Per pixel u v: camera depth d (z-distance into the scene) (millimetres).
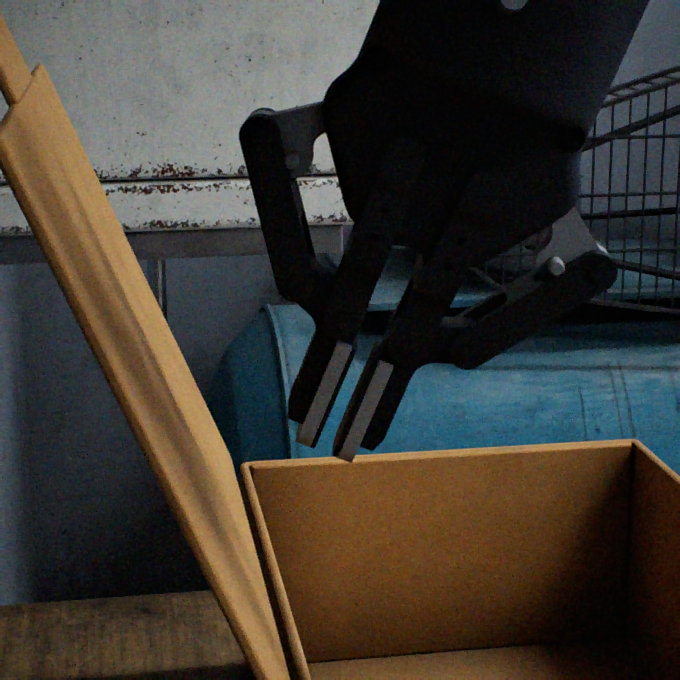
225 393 1887
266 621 484
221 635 757
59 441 2306
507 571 722
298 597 707
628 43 429
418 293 449
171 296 2276
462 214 438
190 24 919
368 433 470
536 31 404
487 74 407
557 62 409
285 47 933
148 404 423
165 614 782
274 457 1778
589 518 722
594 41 412
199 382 2319
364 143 440
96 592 2382
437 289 446
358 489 698
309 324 1890
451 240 442
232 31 925
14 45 526
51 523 2339
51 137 506
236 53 929
